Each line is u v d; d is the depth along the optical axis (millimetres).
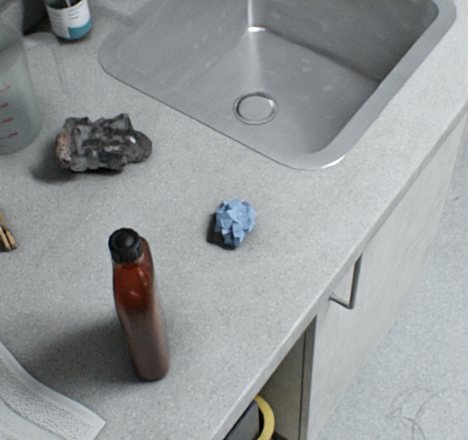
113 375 953
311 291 1009
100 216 1087
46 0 1259
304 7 1491
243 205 1061
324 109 1454
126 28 1298
